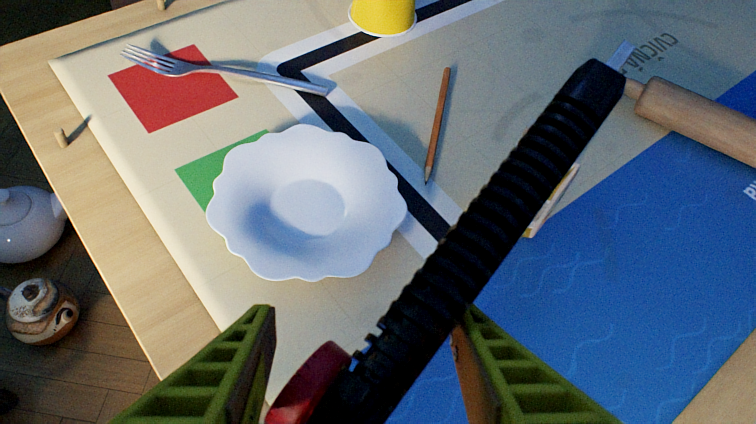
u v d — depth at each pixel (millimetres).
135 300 412
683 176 540
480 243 116
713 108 541
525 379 101
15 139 1330
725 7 732
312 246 437
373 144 524
